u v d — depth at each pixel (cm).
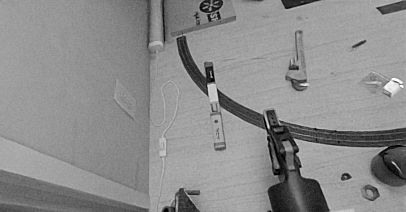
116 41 65.5
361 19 80.1
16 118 29.4
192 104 76.9
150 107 79.6
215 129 66.6
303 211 27.9
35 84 33.7
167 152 69.3
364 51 72.8
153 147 71.4
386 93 63.3
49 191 34.9
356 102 64.4
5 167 26.0
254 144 64.5
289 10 91.0
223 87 77.8
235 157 63.7
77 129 40.6
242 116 69.6
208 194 60.0
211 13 122.7
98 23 57.2
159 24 99.6
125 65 68.0
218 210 57.4
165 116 76.1
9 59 30.3
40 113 33.4
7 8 31.8
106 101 52.6
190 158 66.6
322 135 61.1
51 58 38.1
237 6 125.6
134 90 70.6
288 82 73.0
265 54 81.5
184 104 77.6
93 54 51.5
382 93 64.0
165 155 67.4
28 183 30.5
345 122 62.0
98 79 51.3
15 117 29.3
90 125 44.6
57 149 35.0
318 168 57.4
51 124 35.0
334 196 53.3
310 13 87.4
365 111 62.4
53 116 35.7
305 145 61.1
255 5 122.6
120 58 65.6
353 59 72.1
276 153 34.1
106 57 57.3
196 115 74.1
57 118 36.4
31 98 32.4
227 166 62.9
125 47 71.2
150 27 99.2
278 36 84.7
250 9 121.7
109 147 49.5
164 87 83.9
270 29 87.6
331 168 56.7
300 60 74.0
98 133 46.6
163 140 70.0
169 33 126.4
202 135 69.7
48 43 38.2
